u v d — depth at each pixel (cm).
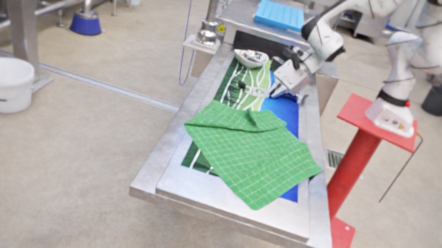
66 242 162.7
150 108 273.8
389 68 513.1
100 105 261.1
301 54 136.9
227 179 95.9
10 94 221.2
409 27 648.2
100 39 358.7
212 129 114.7
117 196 192.7
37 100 247.9
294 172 105.8
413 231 226.5
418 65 138.5
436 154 323.0
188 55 378.0
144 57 347.9
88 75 293.3
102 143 226.2
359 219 223.8
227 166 100.7
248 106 134.1
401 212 239.9
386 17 578.7
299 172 106.5
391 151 307.6
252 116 121.1
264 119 127.4
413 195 259.9
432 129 367.7
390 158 297.1
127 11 449.6
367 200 242.0
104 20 404.9
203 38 175.7
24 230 162.7
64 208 178.0
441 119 396.6
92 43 346.4
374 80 453.3
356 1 119.4
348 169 170.8
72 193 187.1
